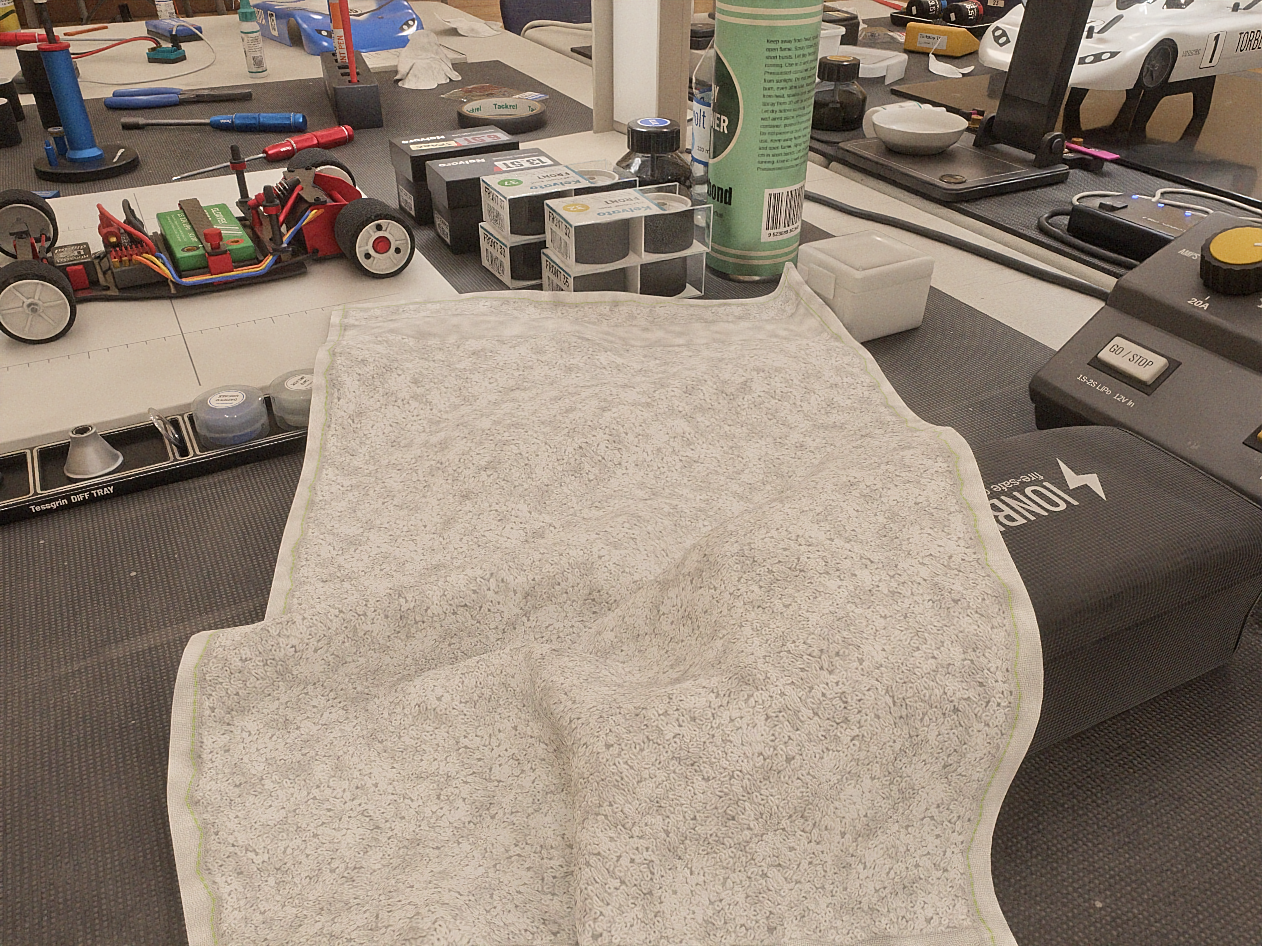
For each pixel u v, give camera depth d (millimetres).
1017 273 700
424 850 297
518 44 1391
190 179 861
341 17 955
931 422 520
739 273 672
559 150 871
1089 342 476
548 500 446
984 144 908
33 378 532
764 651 281
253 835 302
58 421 495
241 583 410
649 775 265
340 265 667
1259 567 337
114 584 409
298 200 666
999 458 359
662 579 341
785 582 299
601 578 370
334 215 657
